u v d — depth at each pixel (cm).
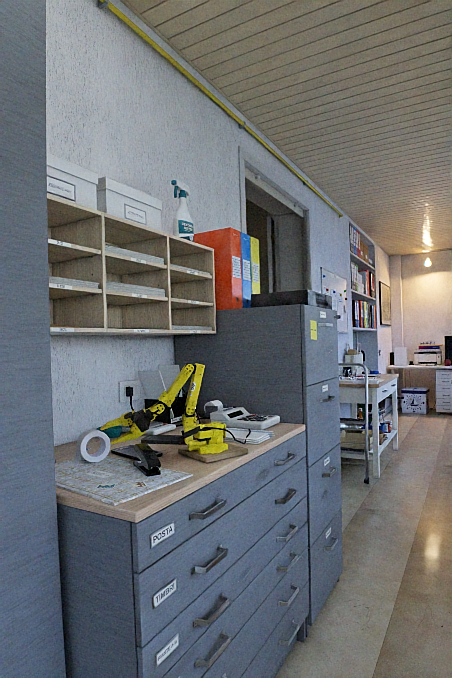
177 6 176.4
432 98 250.7
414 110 264.5
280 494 142.2
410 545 241.0
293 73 225.4
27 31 85.5
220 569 108.0
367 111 265.3
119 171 170.0
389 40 200.0
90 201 126.8
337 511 200.6
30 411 85.1
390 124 282.1
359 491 332.7
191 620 96.4
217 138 237.9
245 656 118.5
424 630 168.3
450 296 699.4
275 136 296.6
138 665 82.6
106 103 164.3
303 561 160.0
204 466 111.8
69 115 148.6
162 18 183.0
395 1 175.4
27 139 85.5
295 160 337.5
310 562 167.0
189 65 215.1
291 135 295.6
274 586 136.6
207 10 179.3
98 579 87.2
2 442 79.7
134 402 174.7
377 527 266.8
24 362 84.2
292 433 152.7
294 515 152.8
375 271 625.2
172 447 133.7
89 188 126.6
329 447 191.2
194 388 118.8
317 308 180.8
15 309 82.8
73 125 150.1
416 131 292.4
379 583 204.1
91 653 88.9
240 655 116.0
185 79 211.7
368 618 177.9
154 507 86.4
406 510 291.5
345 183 390.2
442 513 283.4
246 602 119.7
